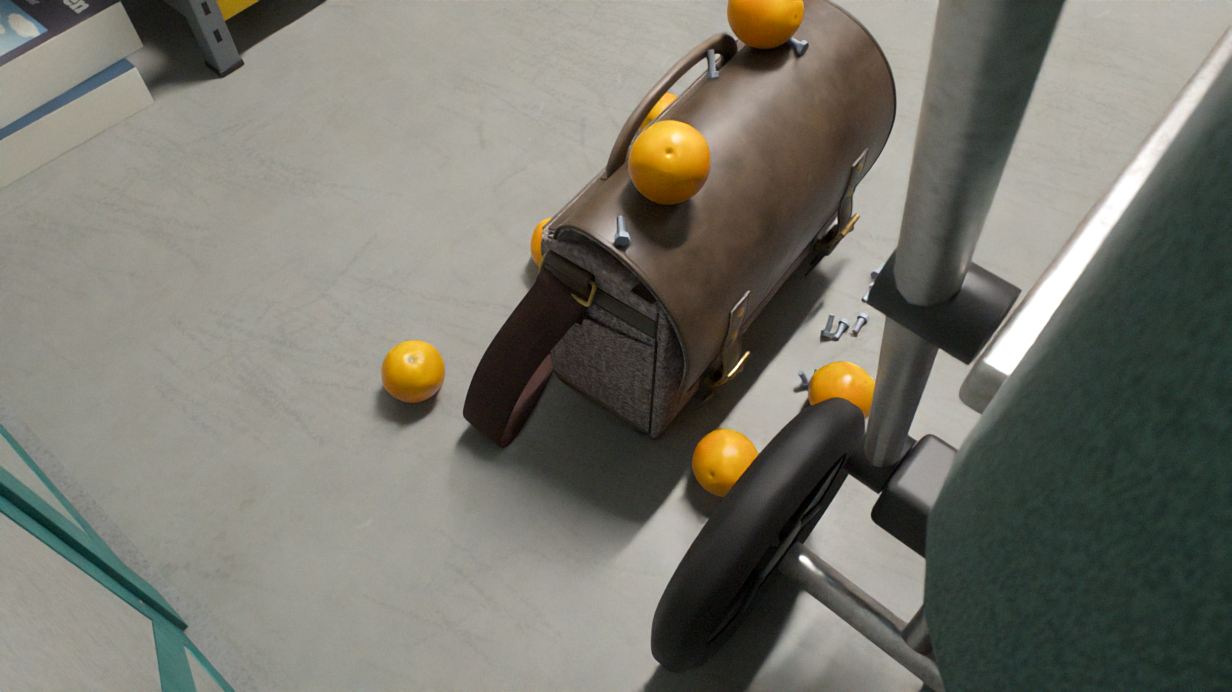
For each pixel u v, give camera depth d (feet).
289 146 3.874
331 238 3.587
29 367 3.269
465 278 3.468
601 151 3.834
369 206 3.678
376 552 2.868
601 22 4.308
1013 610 0.666
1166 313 0.482
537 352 2.705
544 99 4.016
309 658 2.689
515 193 3.708
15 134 3.667
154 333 3.345
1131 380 0.508
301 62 4.175
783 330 3.317
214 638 2.725
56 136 3.797
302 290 3.446
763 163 2.596
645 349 2.605
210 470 3.033
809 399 3.043
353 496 2.975
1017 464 0.667
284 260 3.528
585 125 3.922
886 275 1.106
